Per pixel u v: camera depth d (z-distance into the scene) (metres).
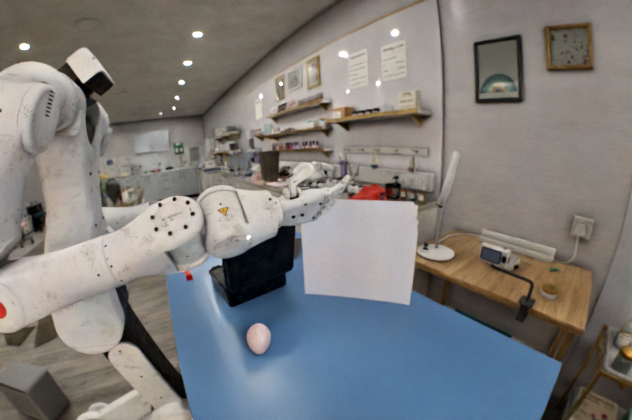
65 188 0.364
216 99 5.195
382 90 1.554
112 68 2.274
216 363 0.525
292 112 2.531
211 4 1.532
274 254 0.727
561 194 0.849
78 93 0.304
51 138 0.244
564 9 0.601
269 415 0.402
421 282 1.525
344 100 1.883
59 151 0.330
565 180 0.823
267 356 0.552
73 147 0.344
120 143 5.943
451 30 1.066
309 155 2.474
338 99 1.937
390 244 0.683
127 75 2.635
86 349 0.401
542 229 0.950
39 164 0.317
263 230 0.377
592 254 0.762
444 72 1.185
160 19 1.573
